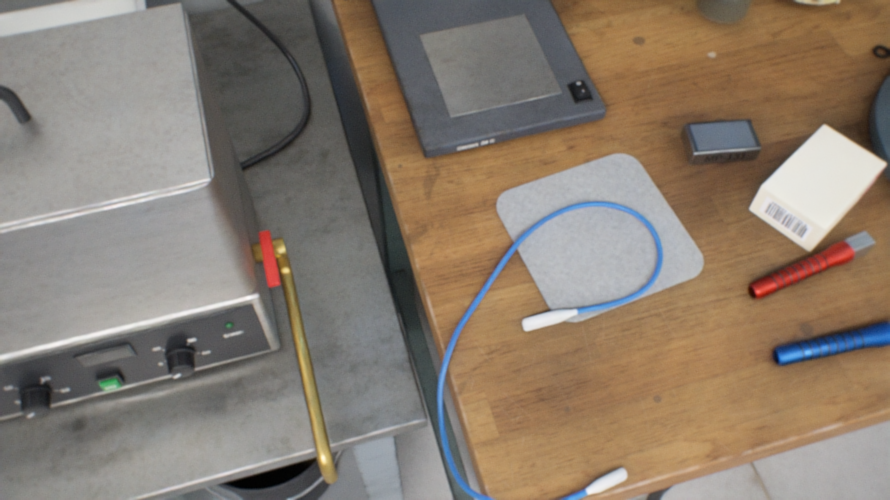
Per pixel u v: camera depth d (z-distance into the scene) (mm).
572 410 707
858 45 942
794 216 778
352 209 880
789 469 1537
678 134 871
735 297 766
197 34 1021
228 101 962
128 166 563
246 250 668
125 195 550
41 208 544
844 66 924
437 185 835
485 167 847
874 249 794
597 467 680
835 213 768
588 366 728
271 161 914
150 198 553
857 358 733
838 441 1566
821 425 700
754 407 708
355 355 788
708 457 685
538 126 854
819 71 920
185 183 555
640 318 754
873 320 753
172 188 554
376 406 761
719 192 831
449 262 786
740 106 892
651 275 776
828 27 958
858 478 1528
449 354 729
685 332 746
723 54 934
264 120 946
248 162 906
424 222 811
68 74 609
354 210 879
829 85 909
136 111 590
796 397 713
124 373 732
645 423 700
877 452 1555
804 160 802
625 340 742
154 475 726
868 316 755
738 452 687
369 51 936
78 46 624
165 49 623
